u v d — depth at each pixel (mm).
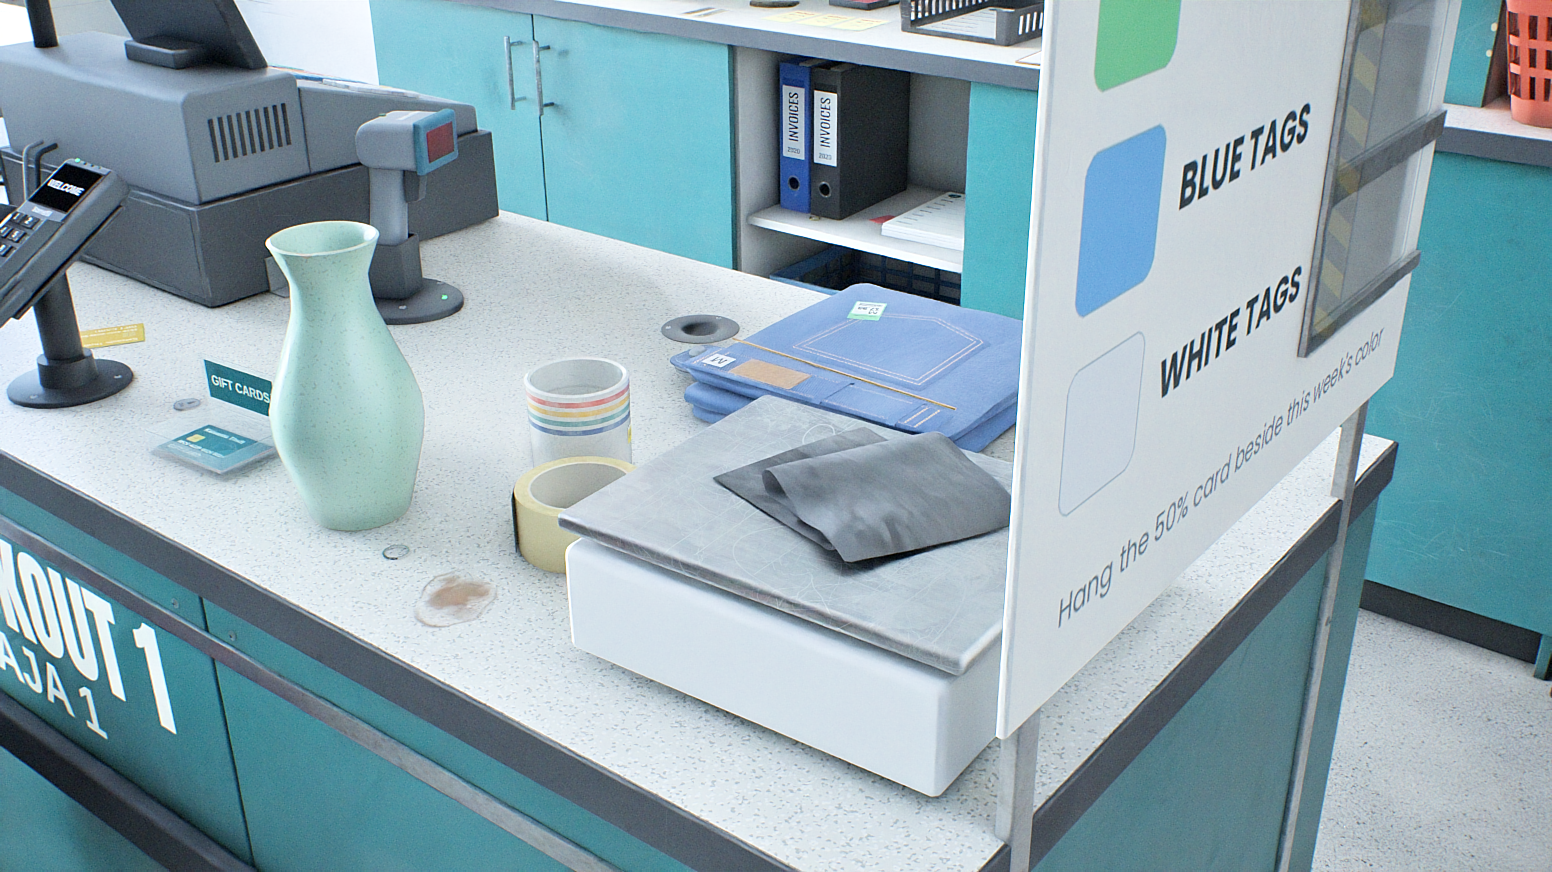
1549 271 2305
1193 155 783
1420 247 2411
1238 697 1147
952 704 848
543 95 3532
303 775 1223
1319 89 905
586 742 940
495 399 1410
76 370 1422
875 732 879
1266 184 877
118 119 1629
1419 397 2495
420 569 1132
